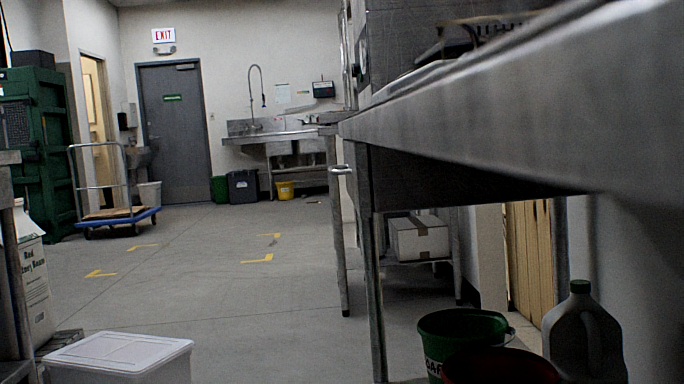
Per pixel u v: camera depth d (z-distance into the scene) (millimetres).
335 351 2305
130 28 7985
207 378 2149
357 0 1225
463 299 2832
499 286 2583
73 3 6475
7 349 2001
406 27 1088
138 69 8076
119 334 2089
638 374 1284
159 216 7181
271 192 7750
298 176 8295
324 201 7278
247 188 7721
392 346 2307
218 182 7892
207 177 8306
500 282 2581
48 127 5889
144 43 8013
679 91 89
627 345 1321
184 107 8192
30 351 1893
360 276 3440
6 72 5529
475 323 1421
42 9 6192
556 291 1506
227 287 3448
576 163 127
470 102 208
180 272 3957
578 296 1193
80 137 6345
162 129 8210
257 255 4306
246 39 8069
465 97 214
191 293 3380
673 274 1120
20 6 6179
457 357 1166
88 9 6906
